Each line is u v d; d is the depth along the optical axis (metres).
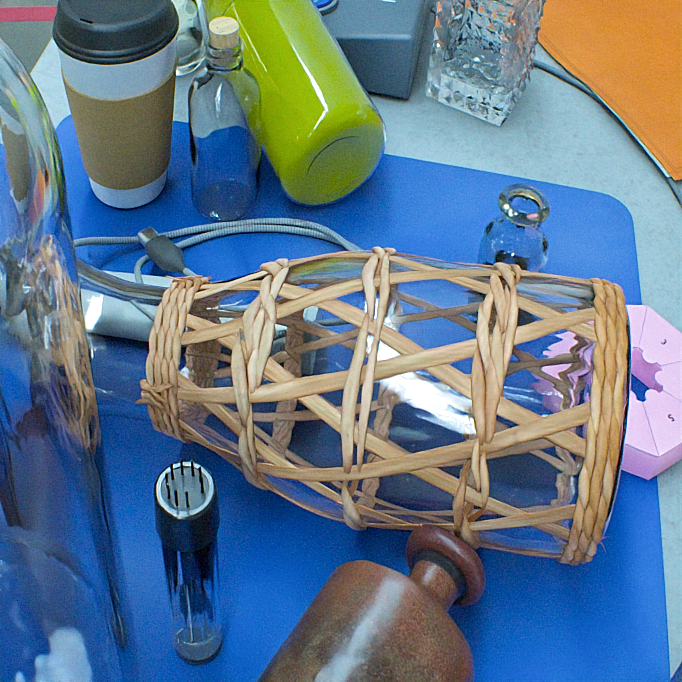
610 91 0.657
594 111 0.647
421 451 0.359
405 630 0.327
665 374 0.477
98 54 0.465
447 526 0.376
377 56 0.612
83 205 0.544
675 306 0.536
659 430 0.454
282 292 0.383
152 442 0.448
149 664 0.380
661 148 0.619
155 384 0.395
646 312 0.503
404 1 0.628
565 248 0.555
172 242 0.491
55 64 0.631
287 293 0.382
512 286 0.374
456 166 0.592
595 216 0.575
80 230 0.531
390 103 0.631
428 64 0.663
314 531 0.426
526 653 0.397
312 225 0.539
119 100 0.484
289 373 0.368
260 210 0.552
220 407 0.384
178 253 0.482
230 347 0.381
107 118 0.491
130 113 0.492
